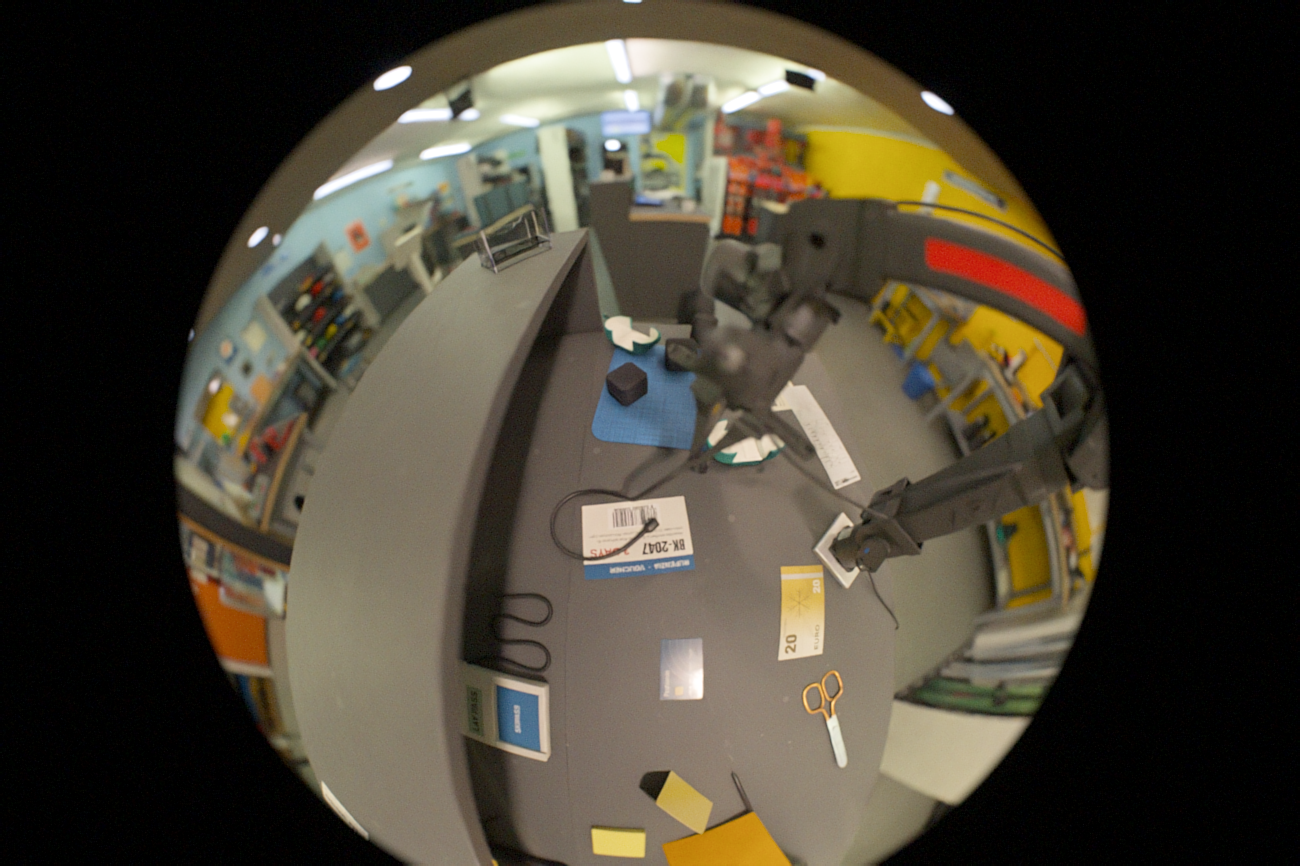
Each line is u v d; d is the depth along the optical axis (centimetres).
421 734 6.1
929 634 76.9
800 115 124.8
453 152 219.2
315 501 12.7
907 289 168.6
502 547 34.7
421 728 6.3
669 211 126.6
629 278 165.9
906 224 5.9
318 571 9.8
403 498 12.9
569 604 31.1
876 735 16.1
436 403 16.6
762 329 19.0
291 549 41.9
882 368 177.4
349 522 12.0
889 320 188.7
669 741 21.8
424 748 5.6
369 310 241.3
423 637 9.1
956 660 58.0
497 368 17.8
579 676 26.5
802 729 20.3
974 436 108.1
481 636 28.4
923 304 152.9
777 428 20.7
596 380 49.2
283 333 99.6
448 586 11.0
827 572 31.2
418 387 17.8
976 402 110.3
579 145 231.5
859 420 149.0
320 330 171.8
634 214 122.4
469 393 16.8
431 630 9.4
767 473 39.1
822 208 9.0
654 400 46.0
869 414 151.6
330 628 7.9
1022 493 5.7
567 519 36.7
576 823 13.2
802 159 214.3
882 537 21.0
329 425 172.6
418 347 21.1
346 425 16.7
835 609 28.5
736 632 28.7
